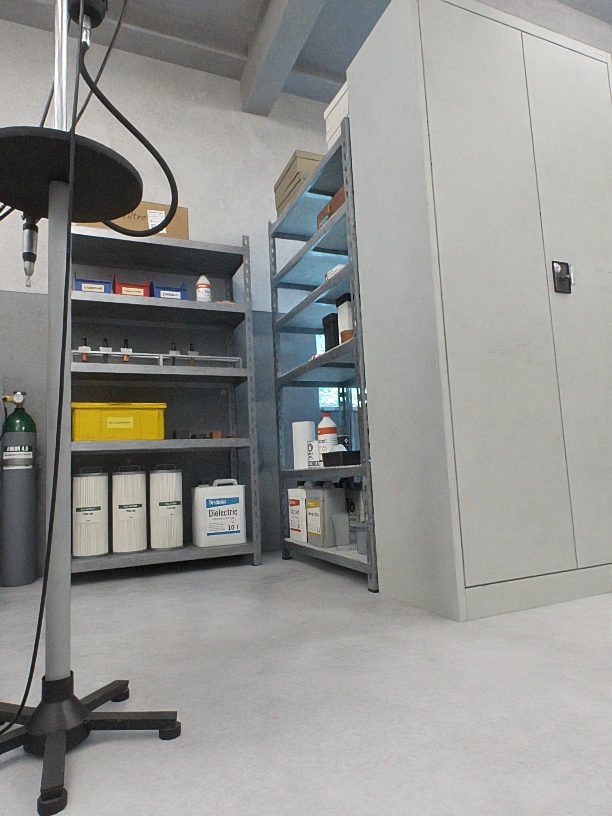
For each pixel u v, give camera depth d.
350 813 0.652
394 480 1.710
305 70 3.171
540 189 1.755
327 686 1.040
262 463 2.938
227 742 0.841
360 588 1.882
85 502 2.277
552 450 1.630
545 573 1.557
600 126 1.925
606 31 3.085
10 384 2.493
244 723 0.902
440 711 0.911
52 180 0.948
